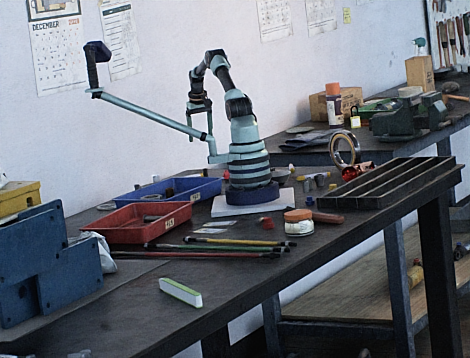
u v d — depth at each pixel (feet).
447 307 15.528
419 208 15.435
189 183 15.825
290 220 12.982
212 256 12.523
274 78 19.866
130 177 16.730
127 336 10.394
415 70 21.065
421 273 19.548
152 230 13.578
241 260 12.328
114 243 13.597
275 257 12.205
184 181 15.863
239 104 14.537
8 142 14.784
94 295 11.686
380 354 18.593
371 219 13.395
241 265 12.146
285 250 12.357
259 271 11.856
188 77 17.887
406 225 23.842
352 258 21.989
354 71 22.151
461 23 25.898
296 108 20.432
